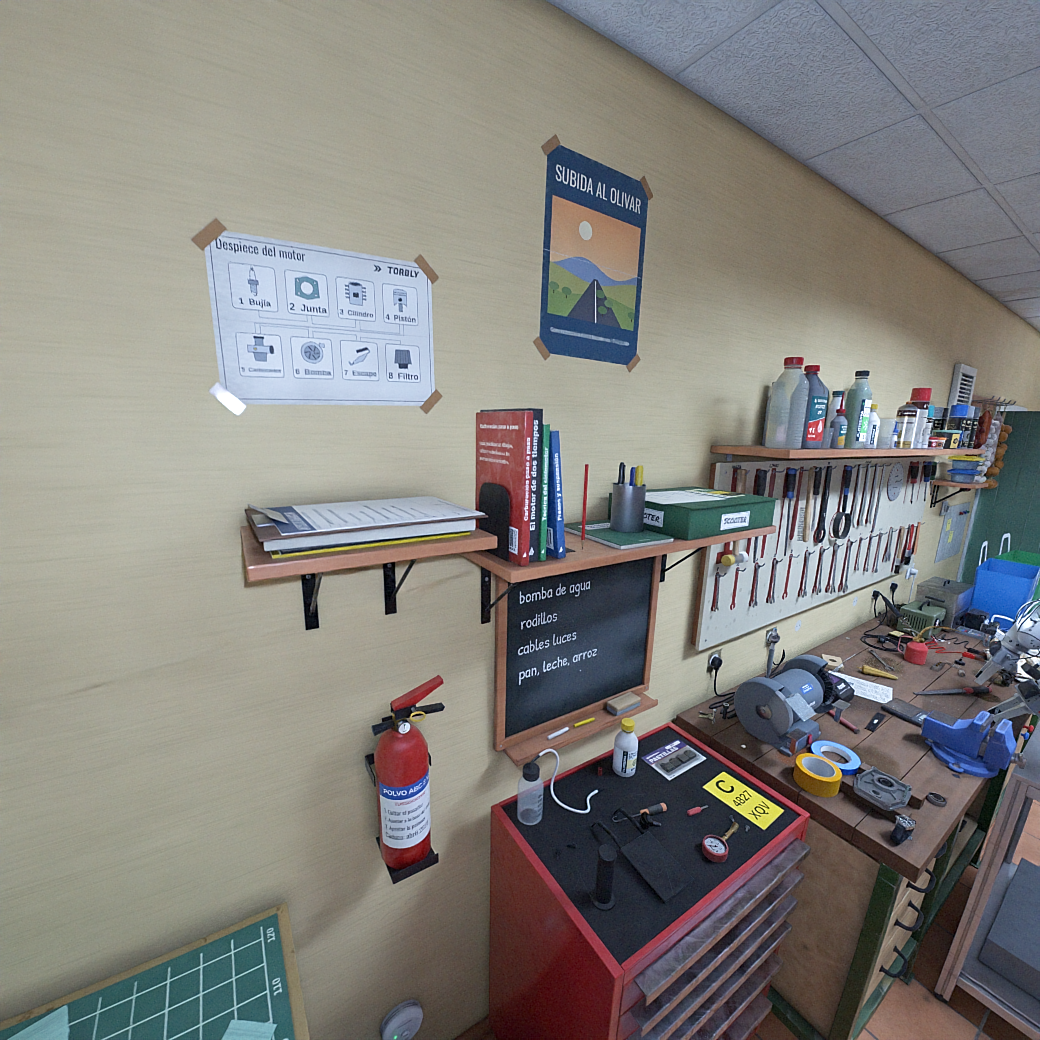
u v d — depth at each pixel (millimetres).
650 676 1448
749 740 1405
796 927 1269
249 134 665
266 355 735
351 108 728
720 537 1042
